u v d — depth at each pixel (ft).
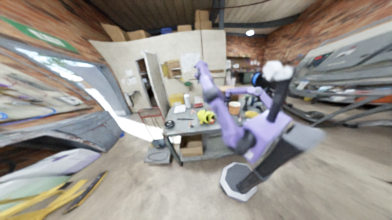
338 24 8.532
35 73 4.400
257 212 2.451
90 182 3.681
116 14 7.530
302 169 3.365
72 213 3.053
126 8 6.938
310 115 5.600
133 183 3.420
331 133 5.019
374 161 3.829
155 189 3.237
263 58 16.761
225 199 2.811
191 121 3.418
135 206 2.789
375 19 7.611
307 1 9.267
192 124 3.252
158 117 9.045
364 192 3.031
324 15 9.153
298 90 5.961
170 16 7.924
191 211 2.573
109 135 5.430
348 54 4.862
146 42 6.423
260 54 16.235
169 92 9.688
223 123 1.275
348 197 2.883
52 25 5.183
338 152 4.030
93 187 3.424
